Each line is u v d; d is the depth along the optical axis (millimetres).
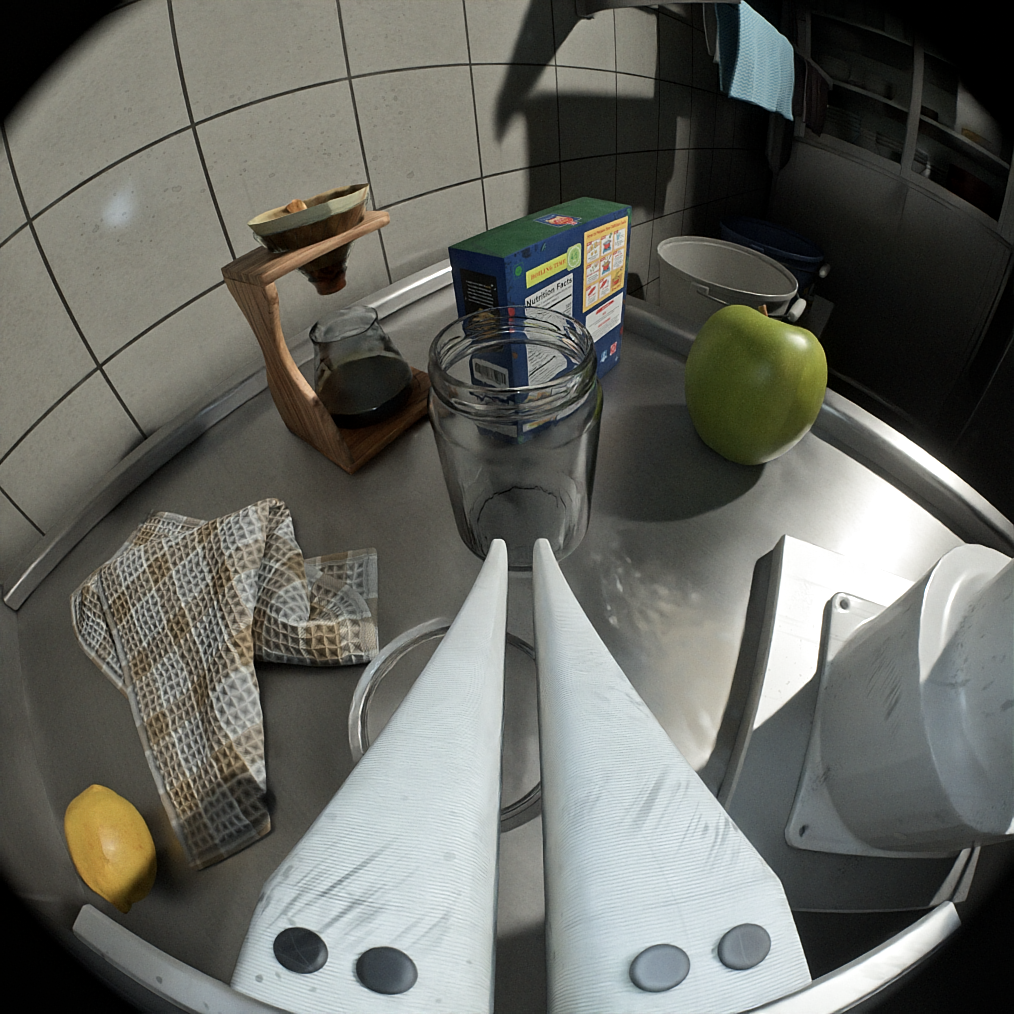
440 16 256
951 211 627
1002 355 694
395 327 403
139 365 284
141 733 172
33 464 231
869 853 101
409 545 248
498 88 364
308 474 289
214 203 258
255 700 185
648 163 628
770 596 202
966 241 651
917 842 76
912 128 547
